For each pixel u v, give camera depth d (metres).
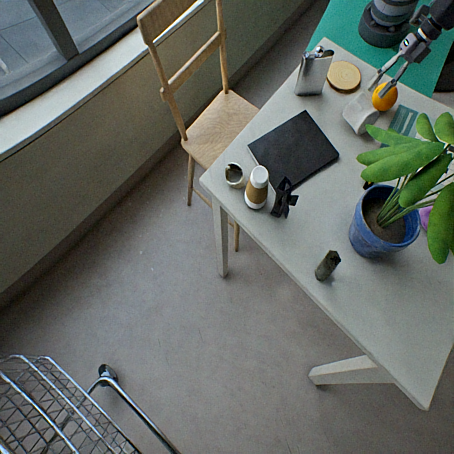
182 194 1.631
